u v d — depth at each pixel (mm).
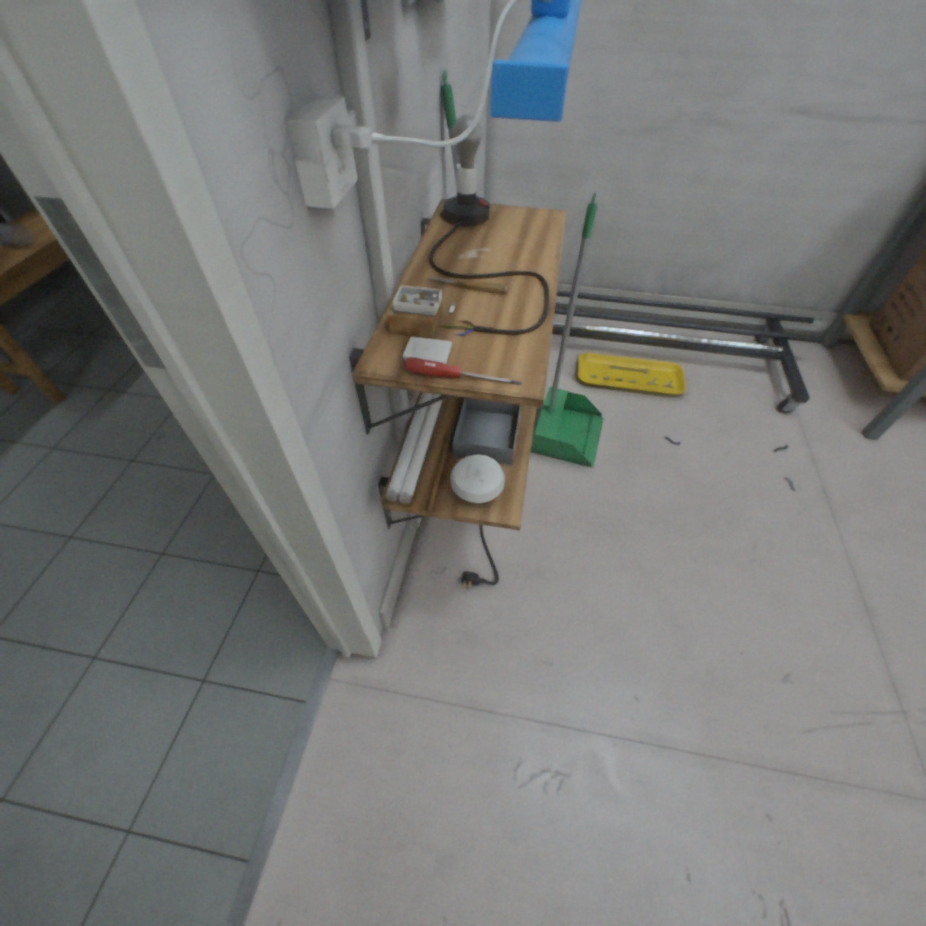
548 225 999
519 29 1499
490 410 1122
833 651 1239
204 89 376
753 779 1061
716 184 1725
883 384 1660
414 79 866
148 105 324
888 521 1491
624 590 1339
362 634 1086
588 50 1508
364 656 1219
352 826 1002
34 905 921
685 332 2100
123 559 1384
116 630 1255
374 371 702
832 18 1361
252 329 480
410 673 1194
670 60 1491
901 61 1402
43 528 1446
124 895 931
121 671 1191
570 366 1947
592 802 1032
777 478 1594
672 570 1379
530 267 892
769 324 1987
